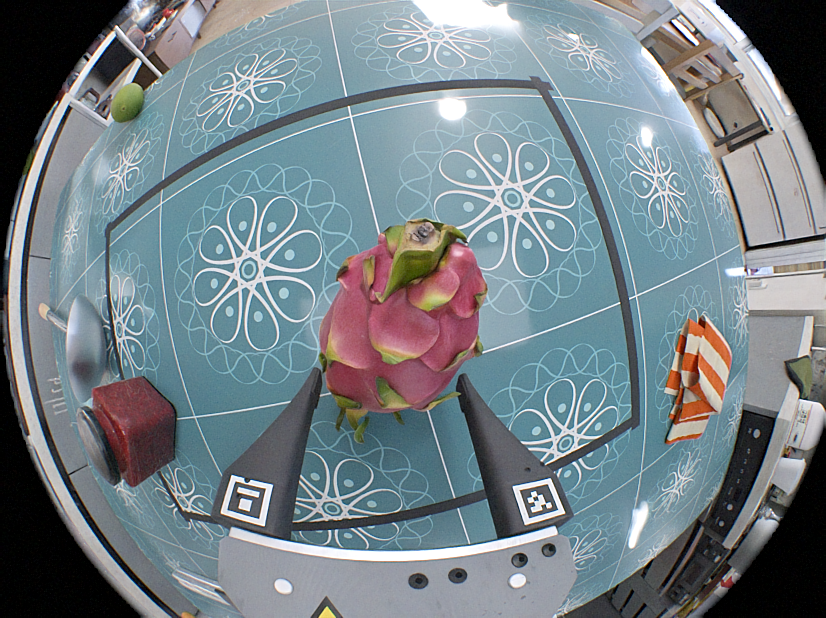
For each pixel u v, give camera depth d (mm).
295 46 179
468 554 68
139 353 166
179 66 166
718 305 209
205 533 166
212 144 174
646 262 198
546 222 191
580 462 192
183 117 170
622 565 201
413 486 183
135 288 167
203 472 170
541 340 190
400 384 109
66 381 144
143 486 159
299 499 176
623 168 198
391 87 185
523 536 73
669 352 200
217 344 174
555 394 190
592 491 193
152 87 162
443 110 187
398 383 109
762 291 517
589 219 194
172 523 161
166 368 169
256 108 177
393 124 185
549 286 191
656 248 200
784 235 578
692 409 189
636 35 291
